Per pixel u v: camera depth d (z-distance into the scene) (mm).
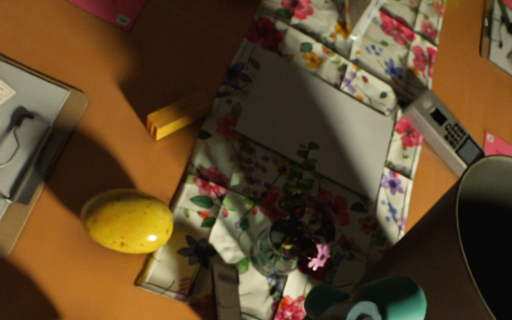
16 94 509
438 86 865
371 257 684
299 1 758
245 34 689
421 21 895
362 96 765
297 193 503
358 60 784
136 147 565
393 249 506
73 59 556
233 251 585
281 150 654
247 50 680
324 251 517
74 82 549
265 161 644
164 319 526
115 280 513
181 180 580
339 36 778
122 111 568
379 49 816
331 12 786
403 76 825
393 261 486
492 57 968
